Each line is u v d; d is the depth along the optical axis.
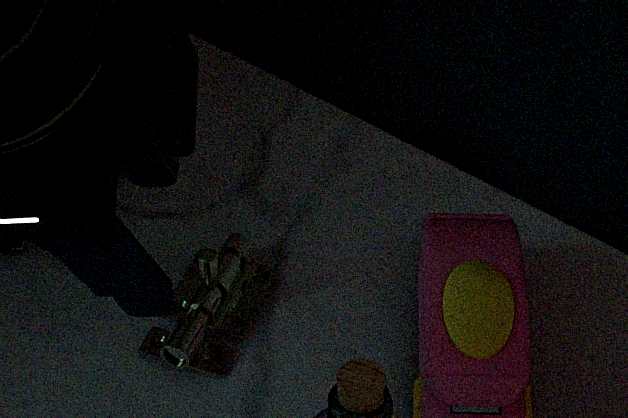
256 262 0.621
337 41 0.782
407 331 0.592
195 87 0.402
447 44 0.768
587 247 0.628
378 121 0.771
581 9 0.778
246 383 0.572
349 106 0.776
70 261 0.434
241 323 0.593
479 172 0.766
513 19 0.769
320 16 0.788
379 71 0.773
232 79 0.713
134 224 0.638
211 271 0.580
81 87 0.342
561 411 0.562
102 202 0.385
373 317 0.598
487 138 0.765
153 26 0.375
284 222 0.639
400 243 0.630
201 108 0.696
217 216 0.642
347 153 0.673
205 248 0.627
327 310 0.601
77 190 0.363
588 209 0.780
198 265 0.616
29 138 0.353
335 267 0.619
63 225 0.378
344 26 0.782
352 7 0.782
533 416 0.560
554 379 0.574
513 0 0.770
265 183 0.657
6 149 0.353
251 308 0.598
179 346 0.566
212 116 0.692
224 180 0.659
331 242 0.630
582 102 0.773
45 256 0.623
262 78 0.713
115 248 0.431
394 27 0.773
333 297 0.606
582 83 0.774
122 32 0.363
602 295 0.607
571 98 0.771
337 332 0.592
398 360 0.581
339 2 0.785
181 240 0.630
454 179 0.660
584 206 0.779
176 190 0.654
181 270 0.617
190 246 0.628
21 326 0.593
